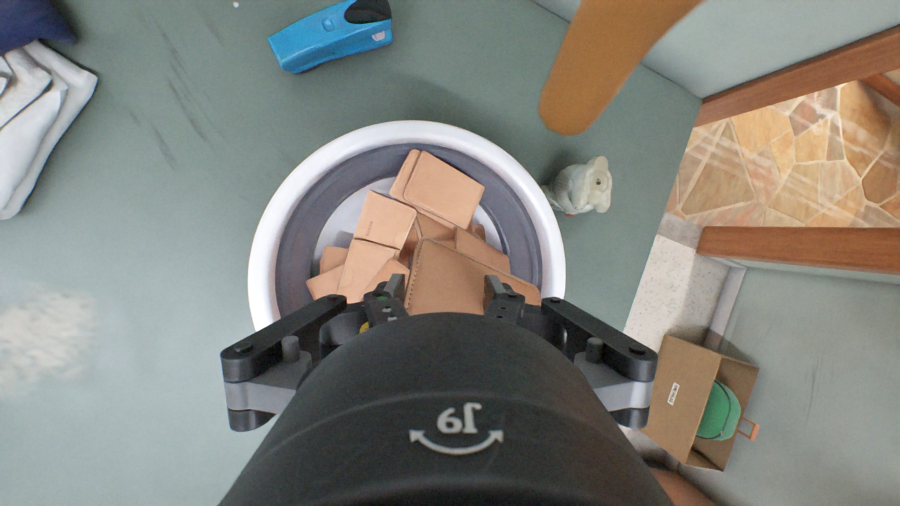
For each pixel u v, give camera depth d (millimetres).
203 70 405
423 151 389
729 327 1781
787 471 1413
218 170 419
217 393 443
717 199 1792
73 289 396
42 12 345
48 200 382
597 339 119
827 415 1354
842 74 460
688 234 1767
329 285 415
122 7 382
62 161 382
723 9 437
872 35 410
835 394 1351
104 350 409
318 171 343
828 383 1378
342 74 442
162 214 409
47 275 389
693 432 1518
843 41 430
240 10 409
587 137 536
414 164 392
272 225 336
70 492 415
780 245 1440
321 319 134
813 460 1353
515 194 426
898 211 2142
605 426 50
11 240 378
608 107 540
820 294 1484
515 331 69
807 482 1351
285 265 376
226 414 448
